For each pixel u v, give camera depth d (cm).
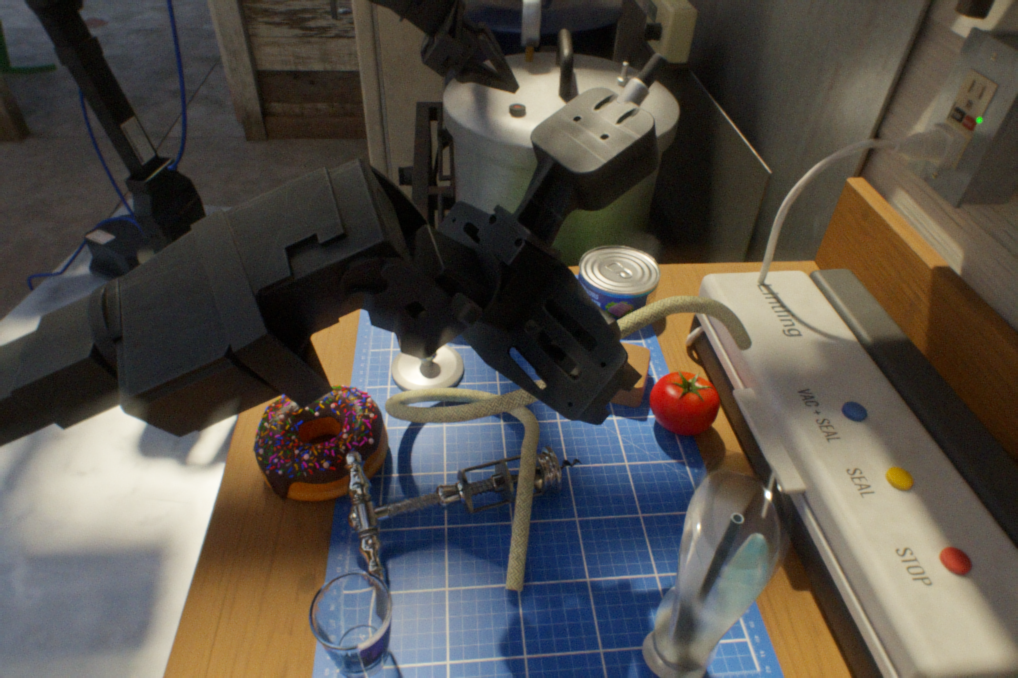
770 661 43.5
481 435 56.9
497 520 50.7
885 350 55.1
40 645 60.3
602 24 113.0
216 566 47.3
